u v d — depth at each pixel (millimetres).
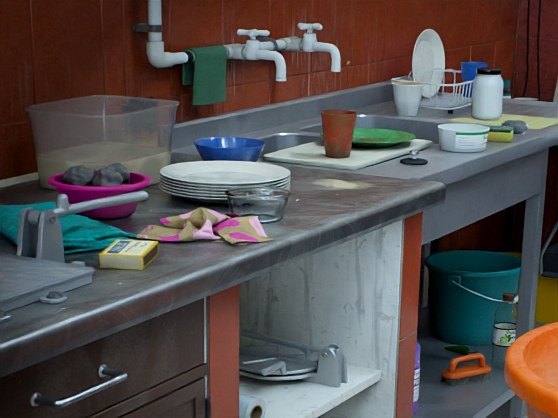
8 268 1956
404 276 2800
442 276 3928
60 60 2702
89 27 2760
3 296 1818
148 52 2900
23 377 1807
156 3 2866
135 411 2051
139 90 2944
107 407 1995
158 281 1985
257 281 2941
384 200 2591
